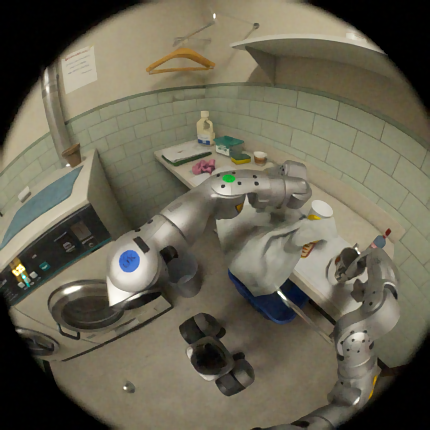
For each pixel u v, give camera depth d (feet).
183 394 2.072
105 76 1.610
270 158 2.767
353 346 0.350
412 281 1.126
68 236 1.040
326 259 1.331
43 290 0.964
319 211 1.591
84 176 1.377
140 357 2.613
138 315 2.623
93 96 1.731
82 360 2.042
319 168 2.082
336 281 1.023
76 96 1.465
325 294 1.090
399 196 1.166
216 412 1.759
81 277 1.364
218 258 4.763
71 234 1.075
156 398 1.882
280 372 2.433
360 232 1.559
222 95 2.844
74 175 1.420
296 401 1.775
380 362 1.614
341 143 1.616
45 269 0.926
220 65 2.357
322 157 1.974
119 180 3.240
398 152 0.968
